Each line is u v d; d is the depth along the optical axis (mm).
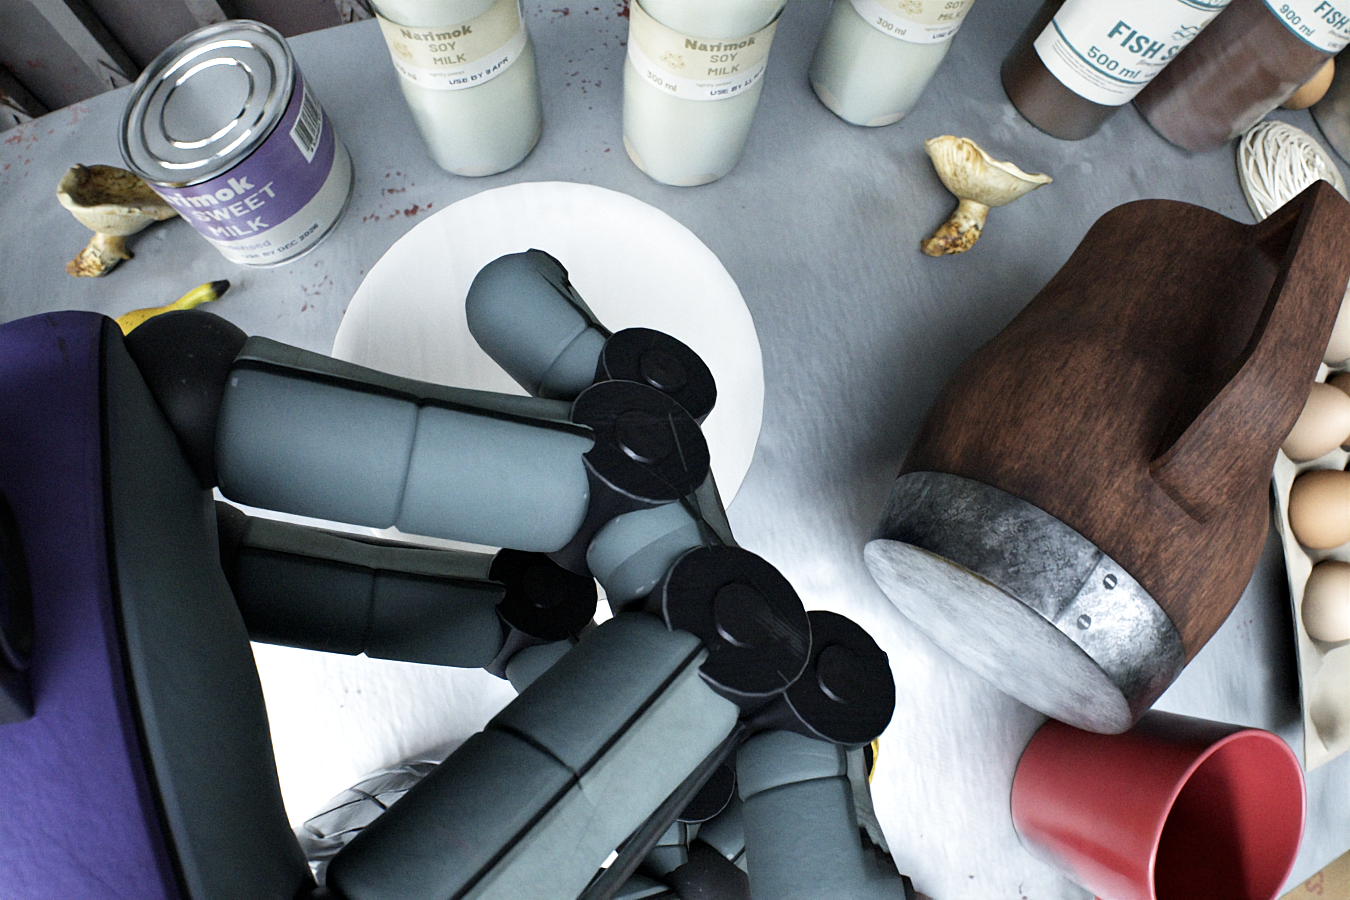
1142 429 183
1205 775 252
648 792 61
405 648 97
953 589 211
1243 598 313
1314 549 306
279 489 66
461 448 72
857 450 304
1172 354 196
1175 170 358
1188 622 180
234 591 86
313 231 285
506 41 235
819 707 72
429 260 170
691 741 65
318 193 272
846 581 293
